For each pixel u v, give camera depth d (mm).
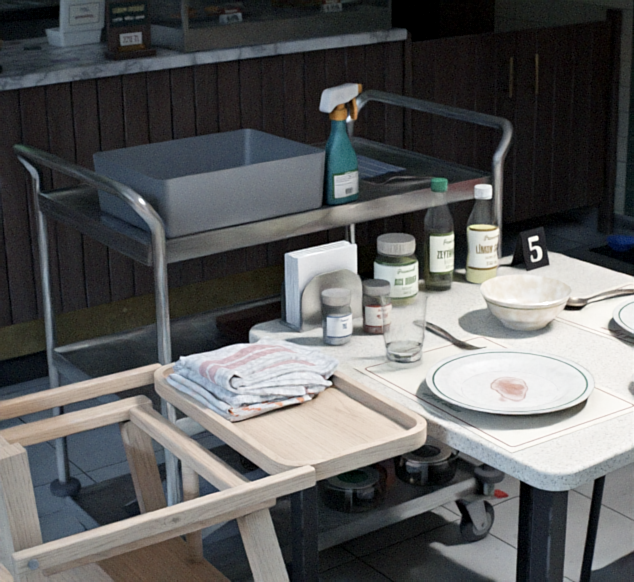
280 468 1626
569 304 2196
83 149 3763
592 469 1667
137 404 1877
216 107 3988
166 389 1866
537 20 5349
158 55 3856
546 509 1728
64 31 4031
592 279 2362
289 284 2137
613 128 5078
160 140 3904
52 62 3776
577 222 5397
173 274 4048
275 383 1815
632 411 1810
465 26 5457
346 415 1794
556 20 5261
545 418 1794
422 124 4533
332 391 1874
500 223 2680
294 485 1595
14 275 3735
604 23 4933
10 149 3631
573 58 4885
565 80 4886
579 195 5086
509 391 1869
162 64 3823
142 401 1884
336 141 2486
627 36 4971
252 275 4221
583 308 2213
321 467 1628
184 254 2288
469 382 1905
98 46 4069
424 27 5901
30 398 1826
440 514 3070
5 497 1413
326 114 4236
